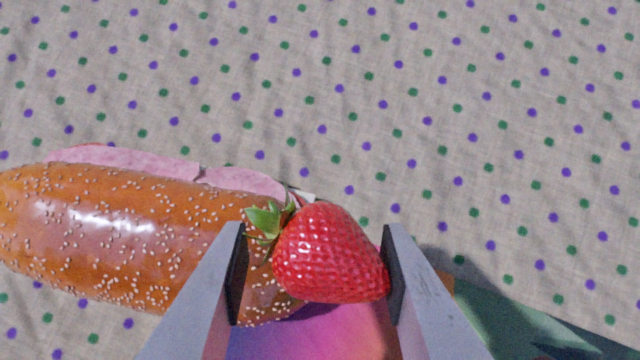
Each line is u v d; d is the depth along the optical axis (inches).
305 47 11.38
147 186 7.80
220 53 11.37
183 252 7.31
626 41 11.33
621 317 9.79
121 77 11.24
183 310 4.14
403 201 10.44
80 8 11.71
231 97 11.08
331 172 10.62
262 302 7.68
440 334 3.95
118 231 7.35
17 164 10.74
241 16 11.60
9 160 10.77
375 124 10.88
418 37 11.41
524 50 11.30
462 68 11.20
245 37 11.46
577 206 10.37
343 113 10.96
